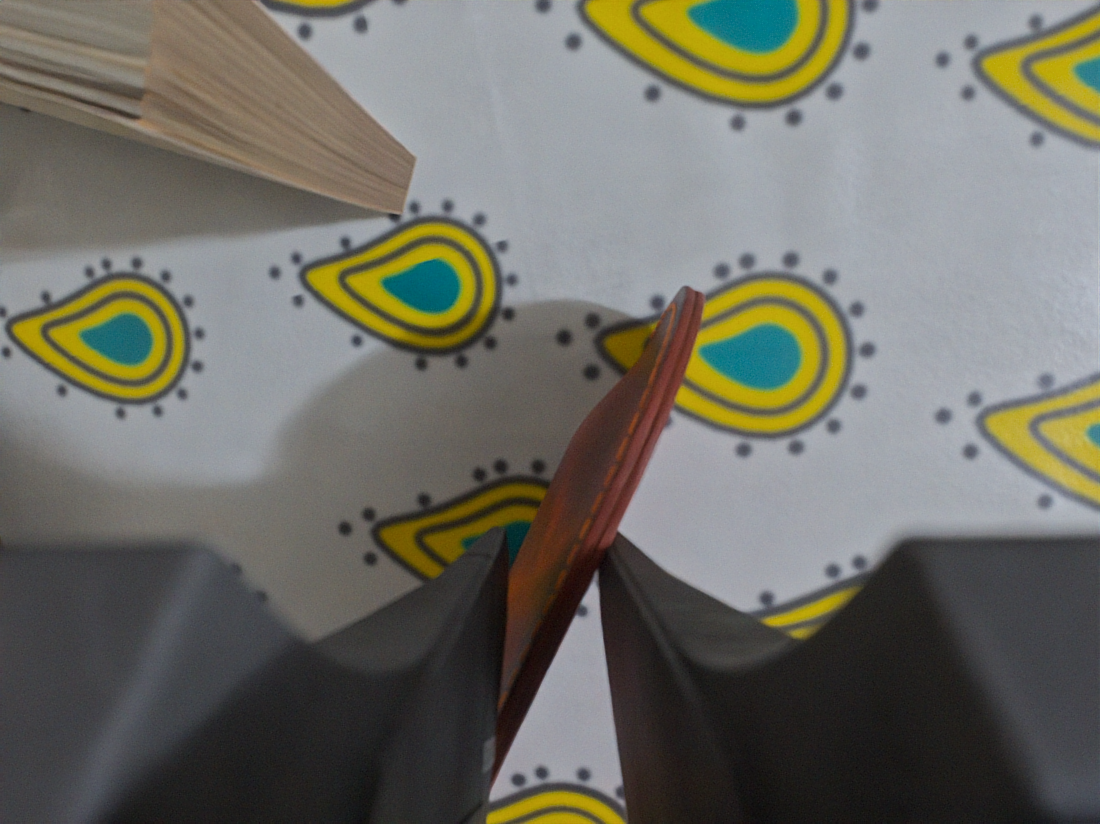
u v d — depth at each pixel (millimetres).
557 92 179
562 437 190
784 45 172
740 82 174
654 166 179
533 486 193
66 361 202
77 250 197
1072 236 171
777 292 180
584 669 199
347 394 195
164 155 191
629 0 174
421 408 193
